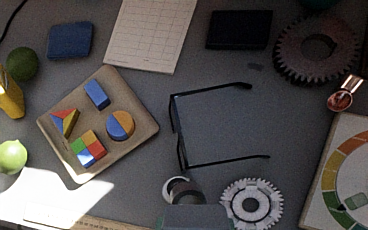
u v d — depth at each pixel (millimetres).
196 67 574
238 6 563
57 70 652
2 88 559
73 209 614
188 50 581
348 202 478
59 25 637
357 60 503
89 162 587
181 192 276
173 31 585
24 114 655
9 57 622
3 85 556
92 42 636
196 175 556
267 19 538
